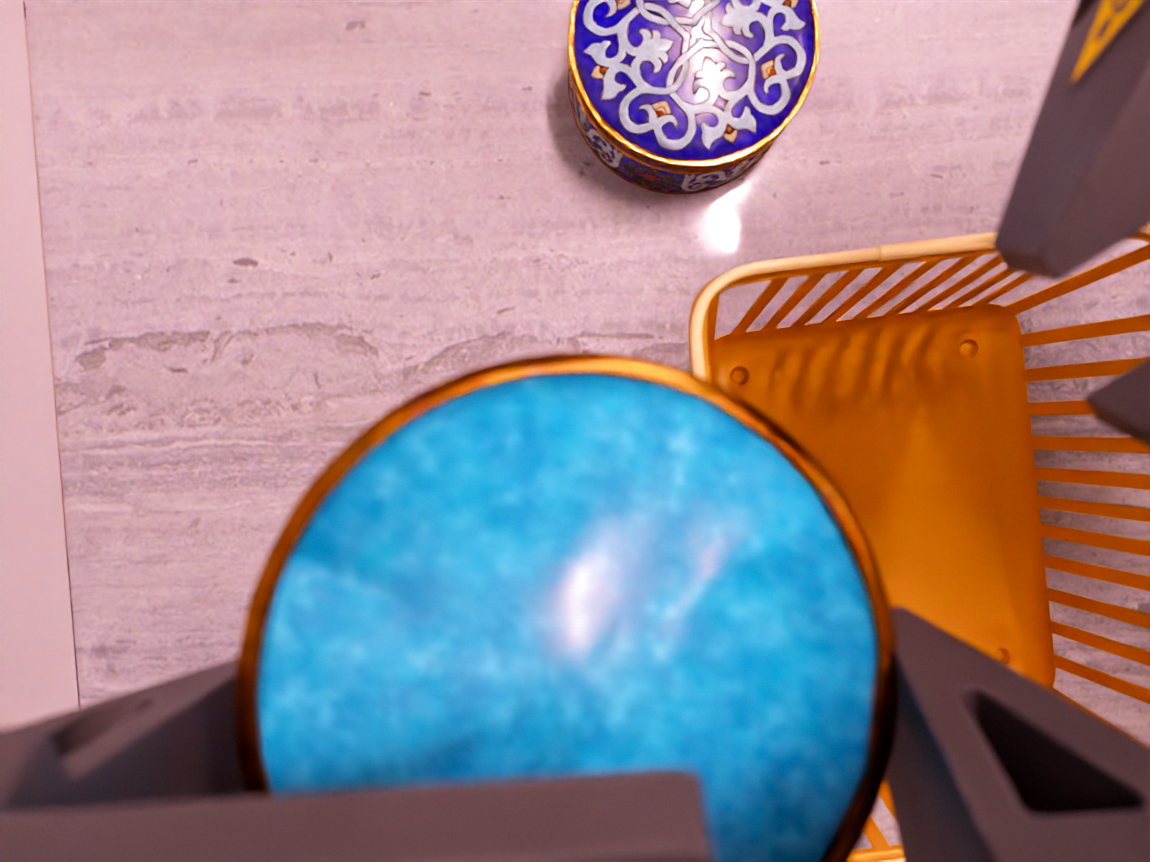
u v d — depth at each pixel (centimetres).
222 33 30.9
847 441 31.3
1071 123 10.5
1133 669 32.1
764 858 10.6
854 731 10.8
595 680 10.5
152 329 31.2
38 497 29.8
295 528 10.1
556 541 10.5
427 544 10.3
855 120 31.3
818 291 31.5
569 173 31.2
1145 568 32.0
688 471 10.8
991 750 10.3
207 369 31.2
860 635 10.9
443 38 31.0
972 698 10.2
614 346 31.4
